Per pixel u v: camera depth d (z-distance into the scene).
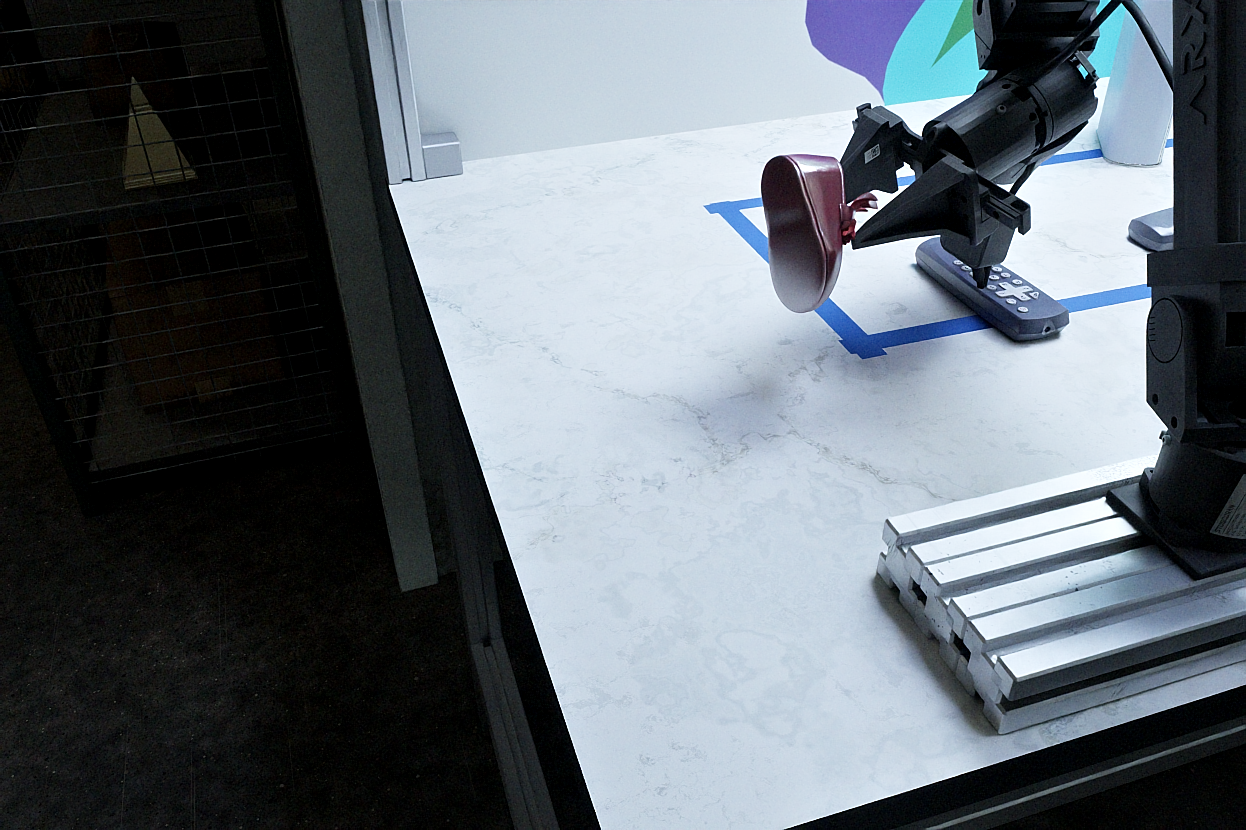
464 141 1.110
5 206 1.779
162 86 2.099
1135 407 0.707
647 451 0.680
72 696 1.667
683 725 0.497
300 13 1.283
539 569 0.590
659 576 0.583
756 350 0.782
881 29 1.185
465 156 1.120
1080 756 0.496
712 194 1.030
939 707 0.502
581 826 1.452
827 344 0.786
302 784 1.520
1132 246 0.912
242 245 2.184
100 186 1.842
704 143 1.150
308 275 2.677
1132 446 0.671
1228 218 0.475
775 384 0.742
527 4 1.052
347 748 1.572
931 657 0.528
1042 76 0.675
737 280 0.877
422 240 0.959
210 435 2.093
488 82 1.084
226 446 2.070
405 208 1.021
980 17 0.733
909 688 0.512
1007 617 0.495
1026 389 0.729
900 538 0.547
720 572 0.584
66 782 1.531
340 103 1.357
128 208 1.762
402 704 1.639
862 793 0.464
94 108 2.093
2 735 1.605
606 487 0.650
